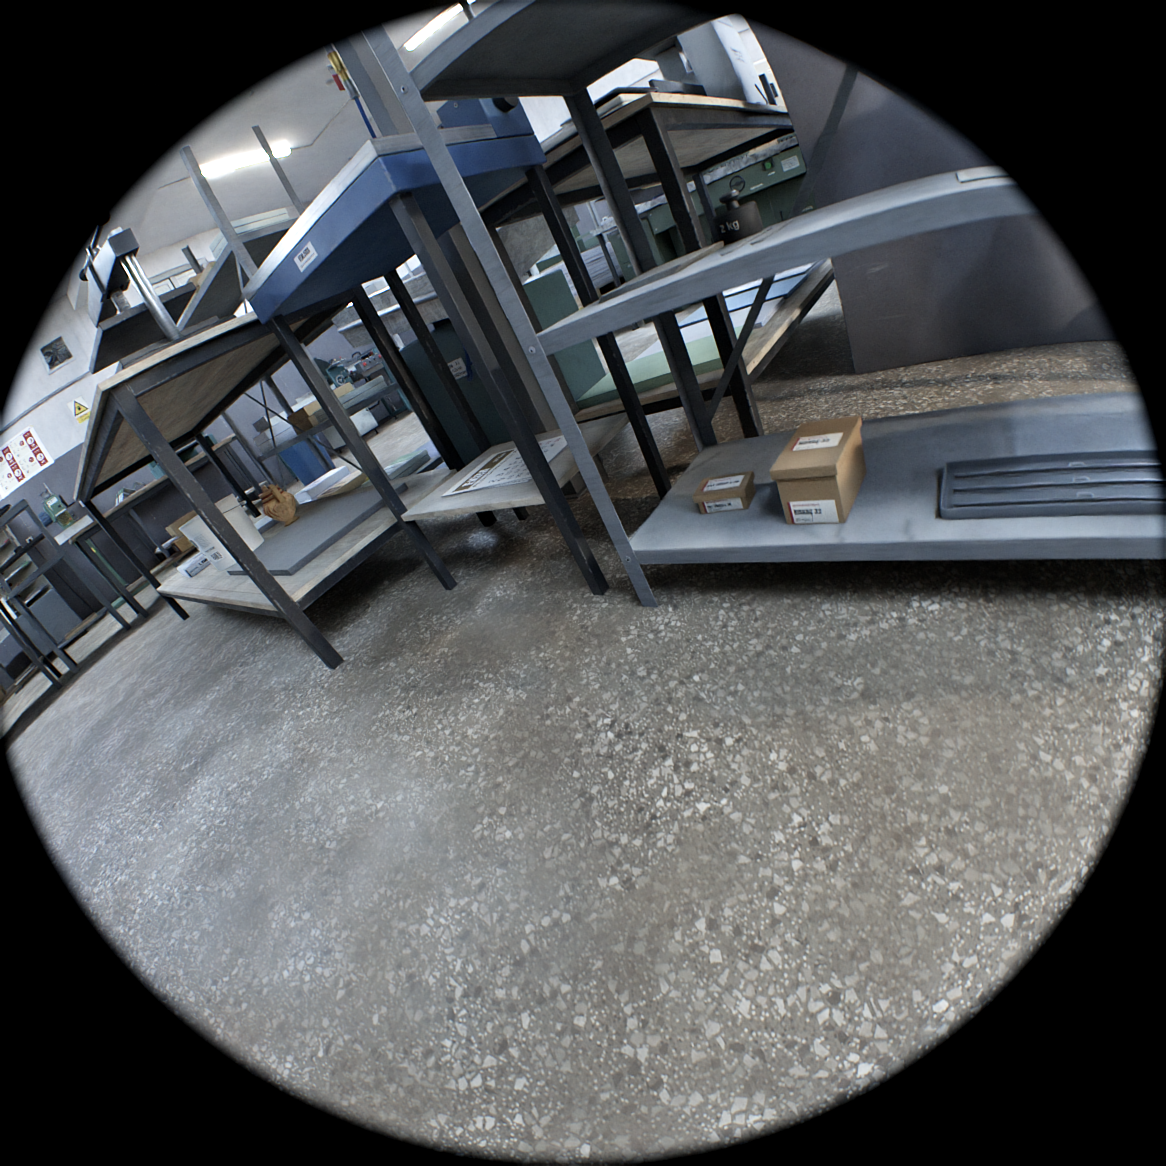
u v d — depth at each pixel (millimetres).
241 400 6173
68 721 2286
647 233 3952
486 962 581
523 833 720
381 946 651
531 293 1795
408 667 1251
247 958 708
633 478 1638
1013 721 544
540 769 807
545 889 635
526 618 1205
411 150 748
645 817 663
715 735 722
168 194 4181
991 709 569
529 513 1778
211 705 1596
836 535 744
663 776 703
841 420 809
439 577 1506
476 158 846
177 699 1789
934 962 400
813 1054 383
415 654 1290
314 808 954
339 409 1257
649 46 739
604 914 578
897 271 1325
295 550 1650
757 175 3248
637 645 955
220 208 1714
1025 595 670
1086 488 583
